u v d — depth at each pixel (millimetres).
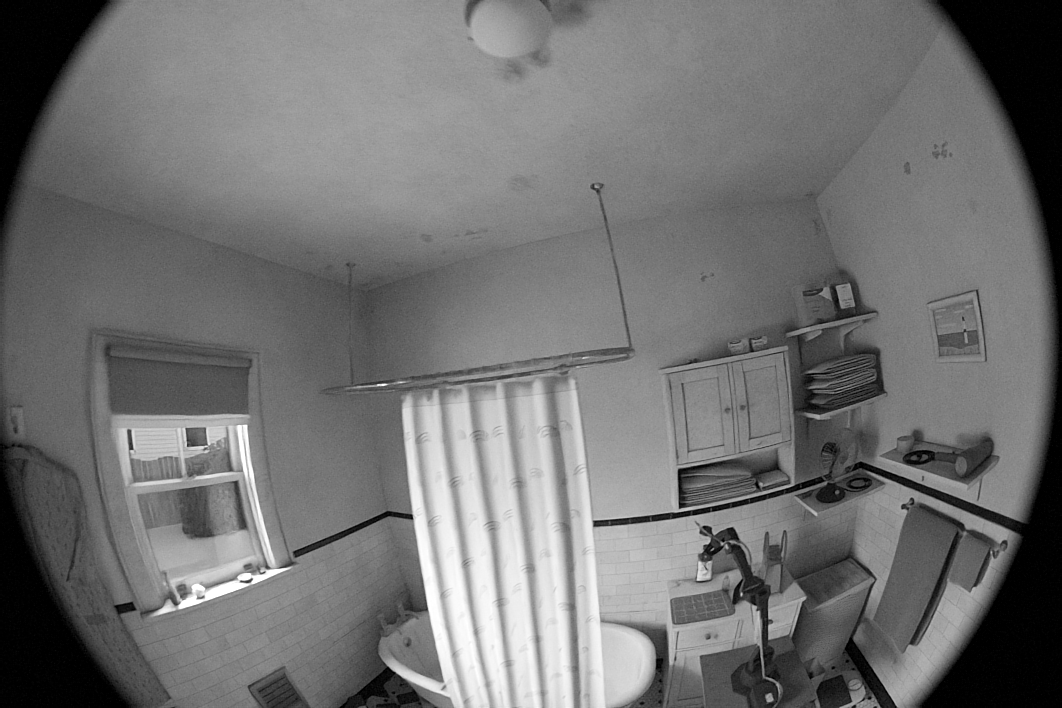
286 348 1462
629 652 1171
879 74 341
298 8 318
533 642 773
